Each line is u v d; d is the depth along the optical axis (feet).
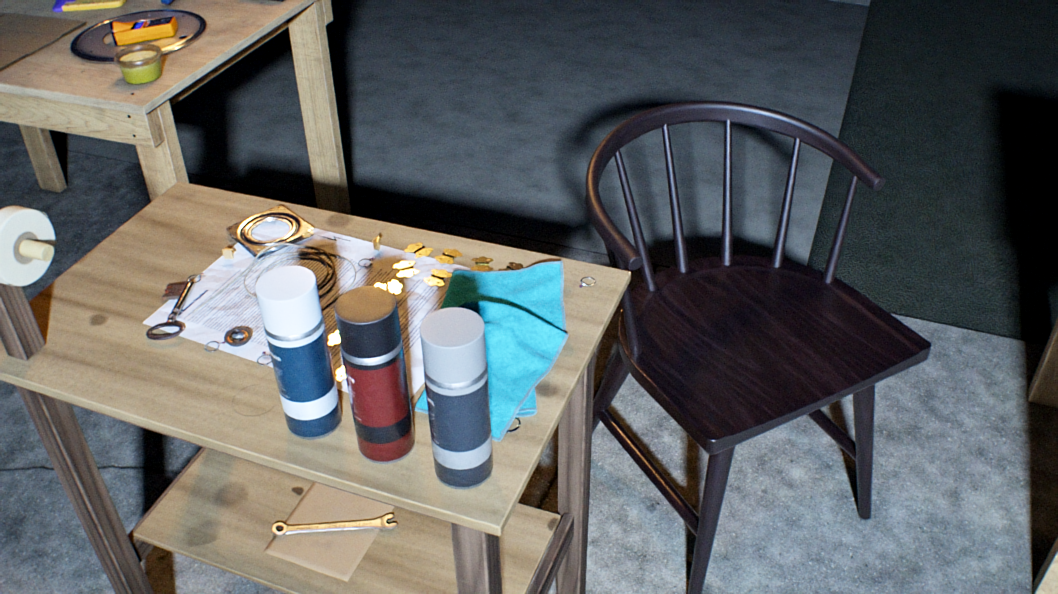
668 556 6.383
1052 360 7.184
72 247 9.402
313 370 3.534
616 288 4.494
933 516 6.590
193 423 3.814
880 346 5.697
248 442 3.730
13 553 6.399
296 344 3.434
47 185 10.259
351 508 5.383
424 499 3.498
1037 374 7.338
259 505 5.406
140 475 6.985
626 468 7.019
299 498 5.448
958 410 7.424
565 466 5.181
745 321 5.981
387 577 5.014
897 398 7.548
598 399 6.600
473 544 3.729
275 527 5.230
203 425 3.804
